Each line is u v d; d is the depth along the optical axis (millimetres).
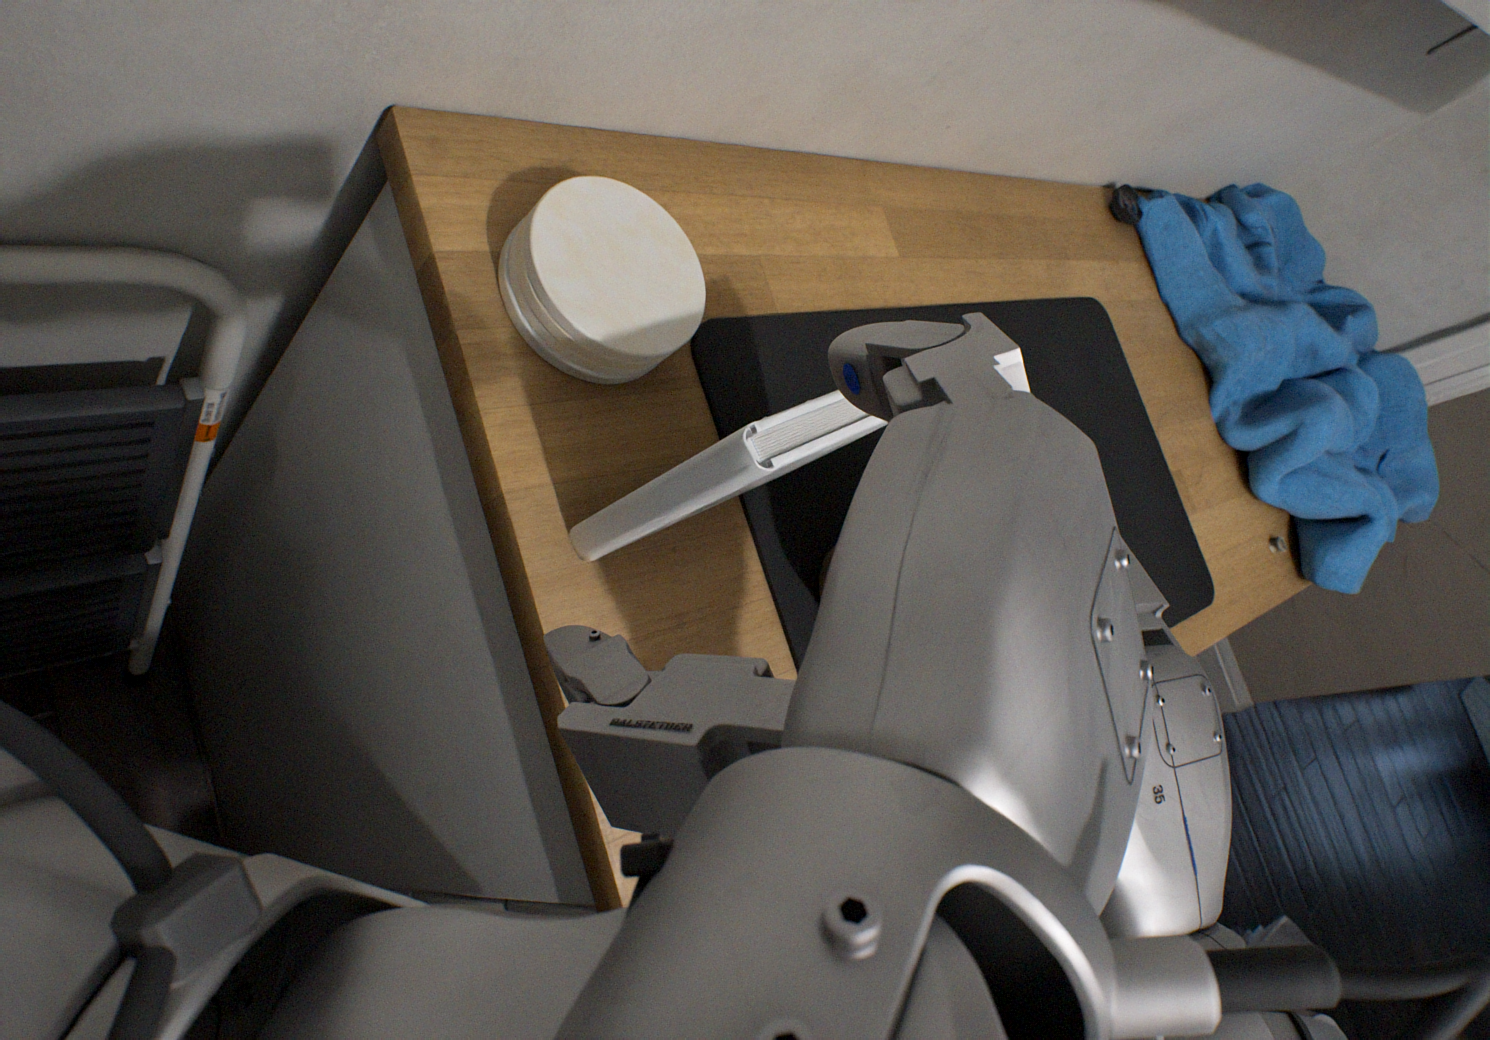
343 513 646
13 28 363
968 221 769
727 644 499
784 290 609
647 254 494
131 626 890
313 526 699
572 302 456
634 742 168
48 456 588
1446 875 3163
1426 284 1092
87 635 867
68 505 649
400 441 554
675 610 485
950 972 96
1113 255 910
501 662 498
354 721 697
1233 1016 281
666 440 515
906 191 728
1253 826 2528
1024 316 770
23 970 101
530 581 442
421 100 482
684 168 587
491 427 453
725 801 119
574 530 457
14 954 102
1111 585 163
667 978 96
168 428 615
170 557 851
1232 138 929
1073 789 133
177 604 1133
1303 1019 370
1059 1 580
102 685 1106
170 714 1138
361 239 551
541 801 488
